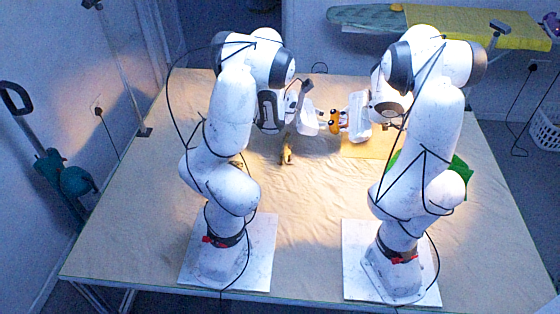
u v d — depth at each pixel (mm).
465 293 1060
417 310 1027
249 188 859
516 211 1271
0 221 1475
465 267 1120
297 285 1087
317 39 2461
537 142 2512
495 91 2576
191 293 1100
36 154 1653
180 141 1561
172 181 1395
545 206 2145
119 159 2363
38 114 1646
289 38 2462
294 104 1300
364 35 2398
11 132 1499
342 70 2611
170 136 1585
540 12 2142
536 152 2481
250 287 1070
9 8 1433
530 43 1781
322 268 1126
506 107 2661
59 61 1755
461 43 731
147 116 1690
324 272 1117
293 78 1908
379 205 842
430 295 1044
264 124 1188
